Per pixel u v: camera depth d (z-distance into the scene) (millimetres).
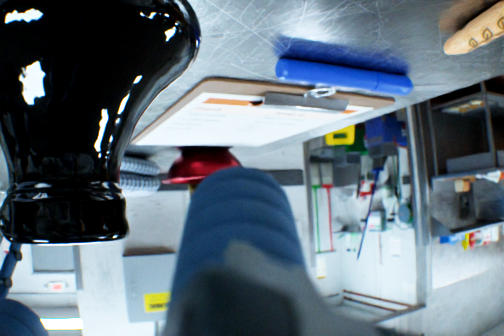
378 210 5420
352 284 6124
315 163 6339
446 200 3644
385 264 5409
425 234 3487
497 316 3892
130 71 136
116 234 140
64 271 6671
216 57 284
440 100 3773
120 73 133
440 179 3418
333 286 6327
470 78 352
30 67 115
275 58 294
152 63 141
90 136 135
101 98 133
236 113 446
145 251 2547
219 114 445
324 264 6308
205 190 55
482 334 3748
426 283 3439
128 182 713
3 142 131
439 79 357
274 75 334
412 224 4922
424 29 242
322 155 6121
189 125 492
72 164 132
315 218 6344
